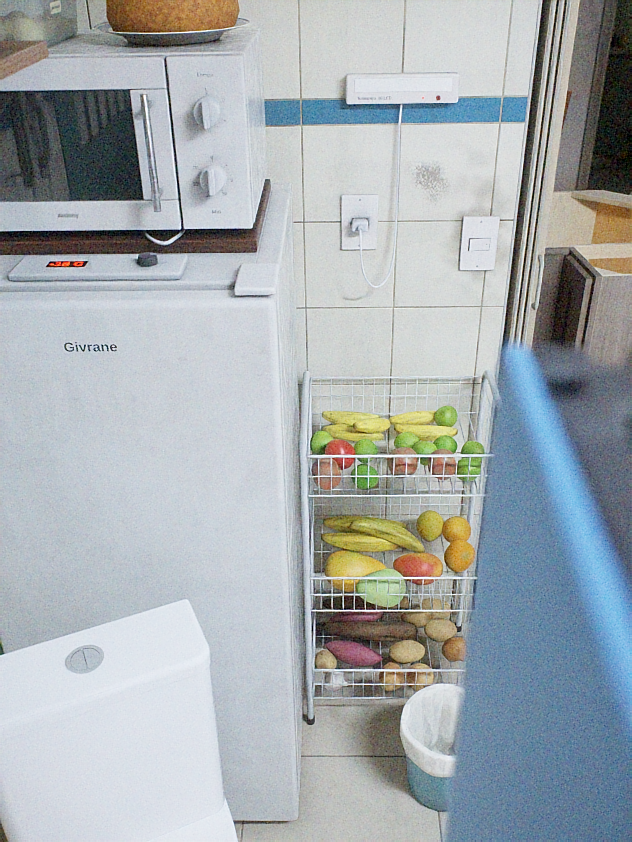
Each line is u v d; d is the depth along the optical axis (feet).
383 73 5.187
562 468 0.515
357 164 5.515
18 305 3.814
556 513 0.481
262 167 4.837
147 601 4.798
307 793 6.293
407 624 7.099
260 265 4.018
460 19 5.037
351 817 6.120
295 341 5.806
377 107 5.319
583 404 0.581
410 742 5.833
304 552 5.836
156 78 3.863
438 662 7.378
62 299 3.828
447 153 5.467
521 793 0.570
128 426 4.151
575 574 0.439
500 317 6.095
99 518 4.472
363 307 6.075
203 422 4.131
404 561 6.298
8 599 4.808
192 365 3.958
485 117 5.341
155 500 4.400
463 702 0.865
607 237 10.098
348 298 6.034
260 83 4.728
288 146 5.459
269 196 5.157
